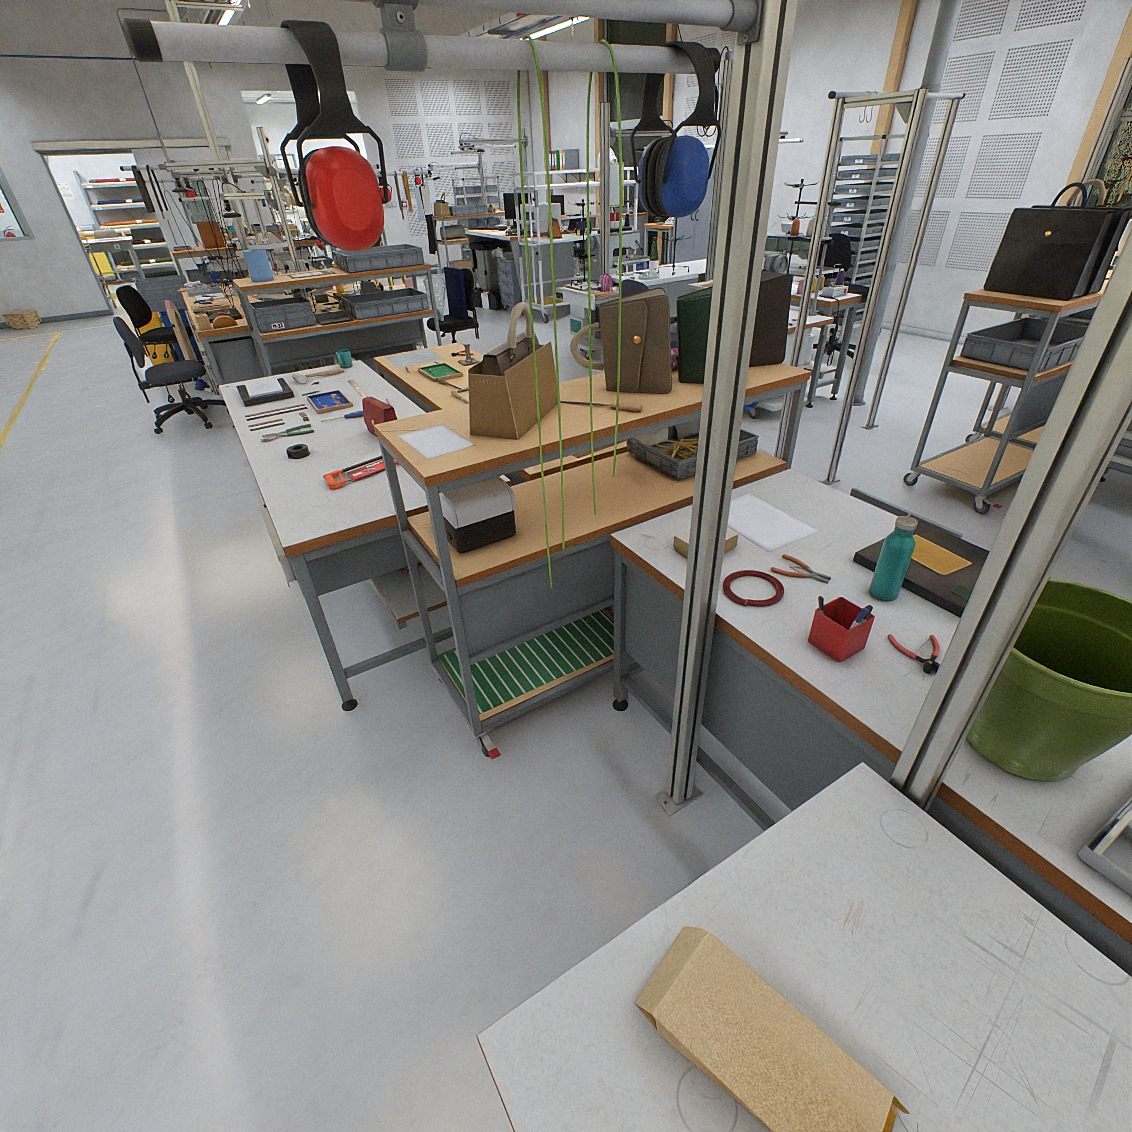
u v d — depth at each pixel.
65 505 3.844
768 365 2.105
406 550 1.995
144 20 0.545
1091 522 3.184
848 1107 0.651
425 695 2.332
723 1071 0.688
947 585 1.502
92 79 8.103
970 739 1.127
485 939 1.588
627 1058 0.762
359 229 0.673
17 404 5.677
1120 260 0.600
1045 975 0.819
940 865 0.950
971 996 0.803
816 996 0.810
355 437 2.580
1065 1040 0.760
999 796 1.046
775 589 1.566
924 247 6.121
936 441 4.130
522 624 1.894
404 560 2.272
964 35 5.284
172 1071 1.380
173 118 8.688
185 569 3.156
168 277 8.127
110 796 2.006
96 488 4.040
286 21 0.587
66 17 7.736
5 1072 1.391
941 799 1.089
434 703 2.296
